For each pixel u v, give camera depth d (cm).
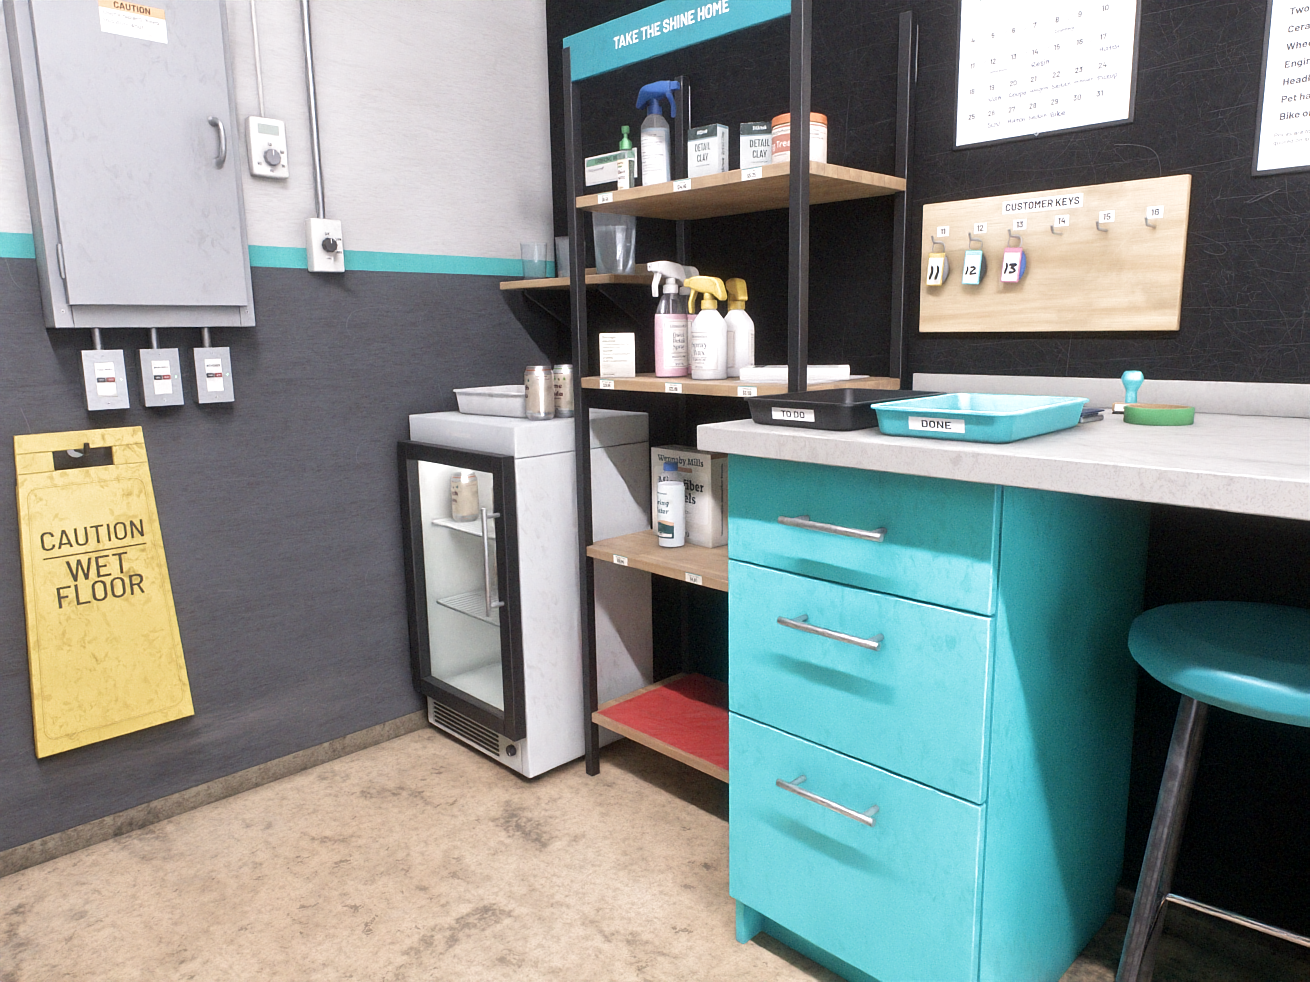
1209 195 140.7
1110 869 158.9
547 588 206.2
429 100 223.2
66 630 175.5
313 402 211.2
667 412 231.5
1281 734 143.5
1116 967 148.9
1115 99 147.7
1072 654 134.2
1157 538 152.6
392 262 221.2
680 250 217.1
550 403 206.8
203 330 190.2
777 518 135.2
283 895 171.0
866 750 129.3
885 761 127.2
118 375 178.4
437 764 221.8
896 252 176.8
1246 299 139.1
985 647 114.1
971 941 121.2
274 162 194.7
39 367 173.0
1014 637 118.7
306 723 218.9
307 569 214.7
